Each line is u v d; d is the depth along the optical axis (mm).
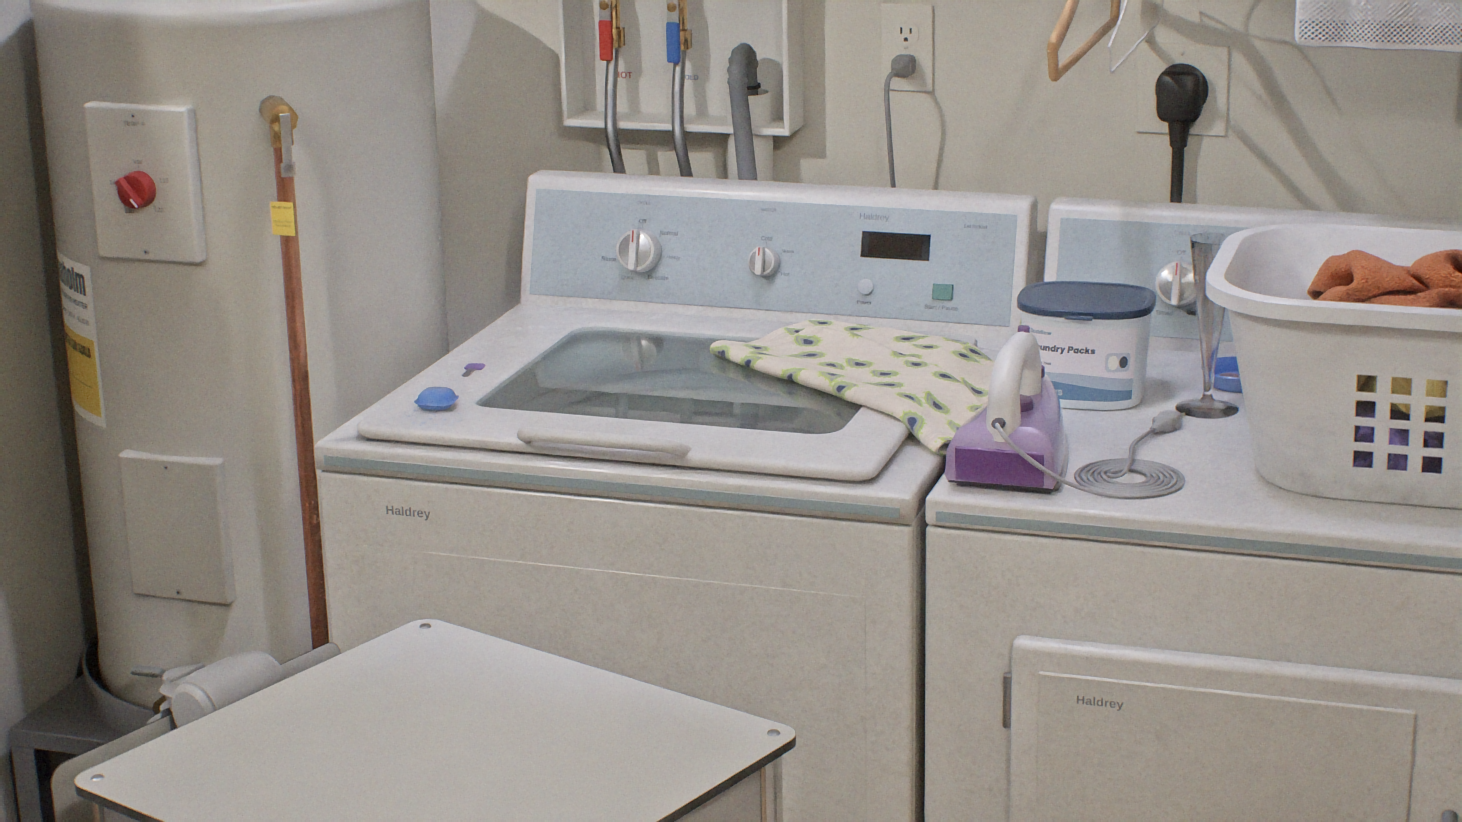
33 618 3330
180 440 3055
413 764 2085
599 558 2712
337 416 3078
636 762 2081
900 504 2578
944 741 2650
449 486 2744
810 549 2630
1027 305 2812
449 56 3453
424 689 2230
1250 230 2711
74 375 3156
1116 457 2672
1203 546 2491
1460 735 2440
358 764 2087
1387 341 2433
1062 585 2554
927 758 2664
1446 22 2762
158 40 2898
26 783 3266
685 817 2037
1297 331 2458
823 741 2694
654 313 3169
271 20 2902
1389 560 2434
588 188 3267
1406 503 2510
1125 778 2561
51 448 3341
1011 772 2606
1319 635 2485
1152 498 2549
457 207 3520
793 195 3184
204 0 2904
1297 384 2486
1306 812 2511
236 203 2958
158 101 2922
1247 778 2520
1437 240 2683
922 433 2699
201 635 3135
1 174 3180
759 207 3197
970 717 2632
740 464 2630
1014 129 3238
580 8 3360
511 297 3537
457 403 2827
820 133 3321
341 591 2828
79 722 3261
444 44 3450
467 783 2050
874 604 2627
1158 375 2950
